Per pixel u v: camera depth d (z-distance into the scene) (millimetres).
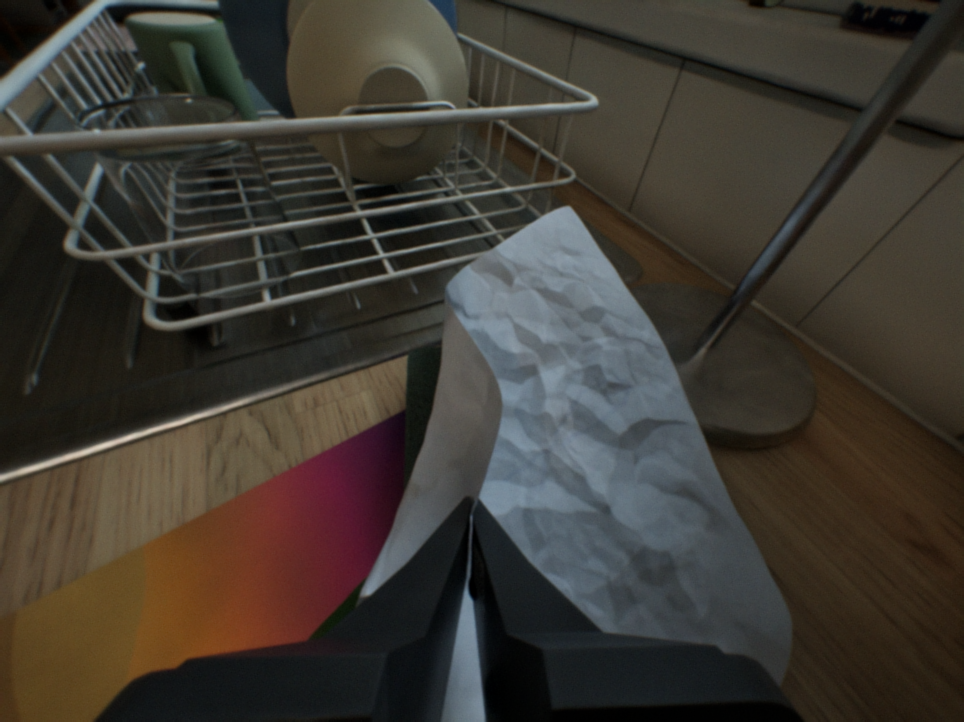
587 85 390
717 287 318
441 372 146
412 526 125
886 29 207
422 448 141
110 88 575
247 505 165
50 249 282
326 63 254
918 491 201
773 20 231
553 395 176
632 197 383
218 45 343
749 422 208
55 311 237
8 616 133
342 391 213
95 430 181
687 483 151
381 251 279
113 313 243
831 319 261
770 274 199
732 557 139
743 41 246
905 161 206
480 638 84
